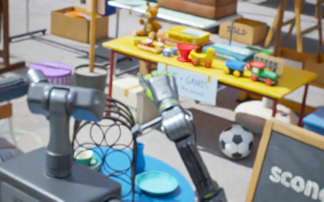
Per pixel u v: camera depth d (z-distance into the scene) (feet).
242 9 26.819
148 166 7.782
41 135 13.863
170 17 15.917
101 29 20.873
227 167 13.147
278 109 15.327
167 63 13.356
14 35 20.015
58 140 4.822
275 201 9.099
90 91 4.782
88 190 4.811
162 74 5.699
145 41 14.077
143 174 7.434
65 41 20.497
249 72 13.178
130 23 23.251
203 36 14.349
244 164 13.340
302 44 22.431
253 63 12.655
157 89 5.611
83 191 4.792
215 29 22.697
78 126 6.513
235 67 12.791
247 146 13.215
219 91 17.328
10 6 24.074
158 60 13.502
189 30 14.699
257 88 12.304
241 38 21.893
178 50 13.469
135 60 19.264
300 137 8.827
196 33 14.504
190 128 5.274
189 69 13.098
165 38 14.515
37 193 4.779
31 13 23.389
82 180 4.946
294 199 8.905
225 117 15.642
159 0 16.680
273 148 9.119
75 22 20.383
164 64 13.609
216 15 15.886
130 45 14.294
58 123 4.772
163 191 7.214
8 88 6.385
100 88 15.793
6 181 4.986
